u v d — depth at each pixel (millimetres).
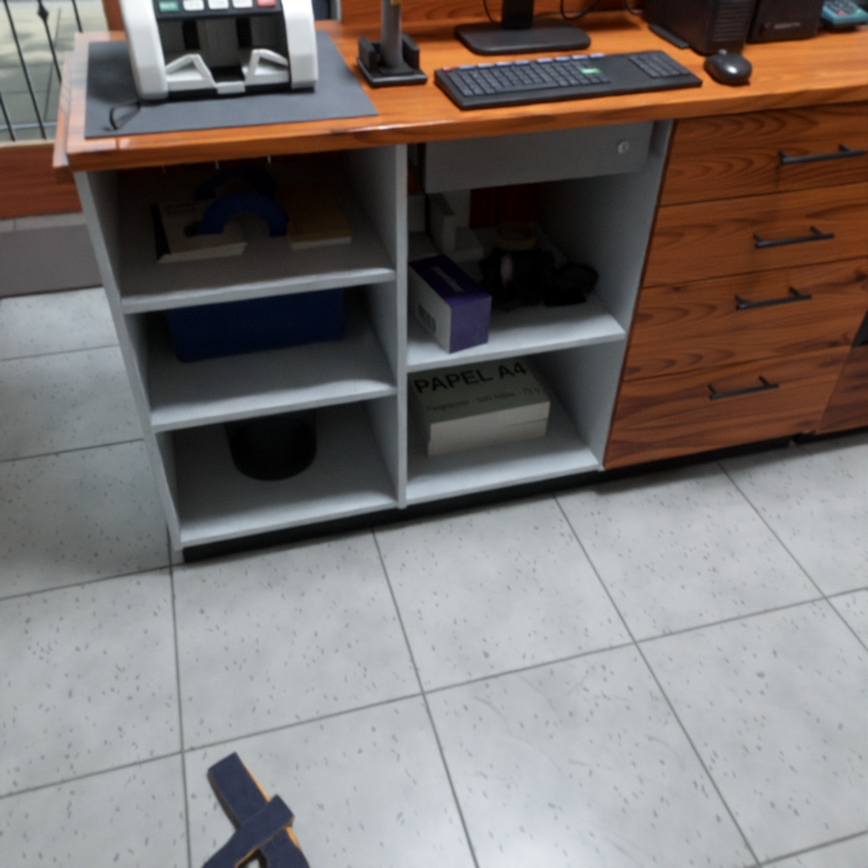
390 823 1443
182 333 1667
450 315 1619
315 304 1706
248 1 1304
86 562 1863
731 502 2047
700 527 1982
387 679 1655
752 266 1702
